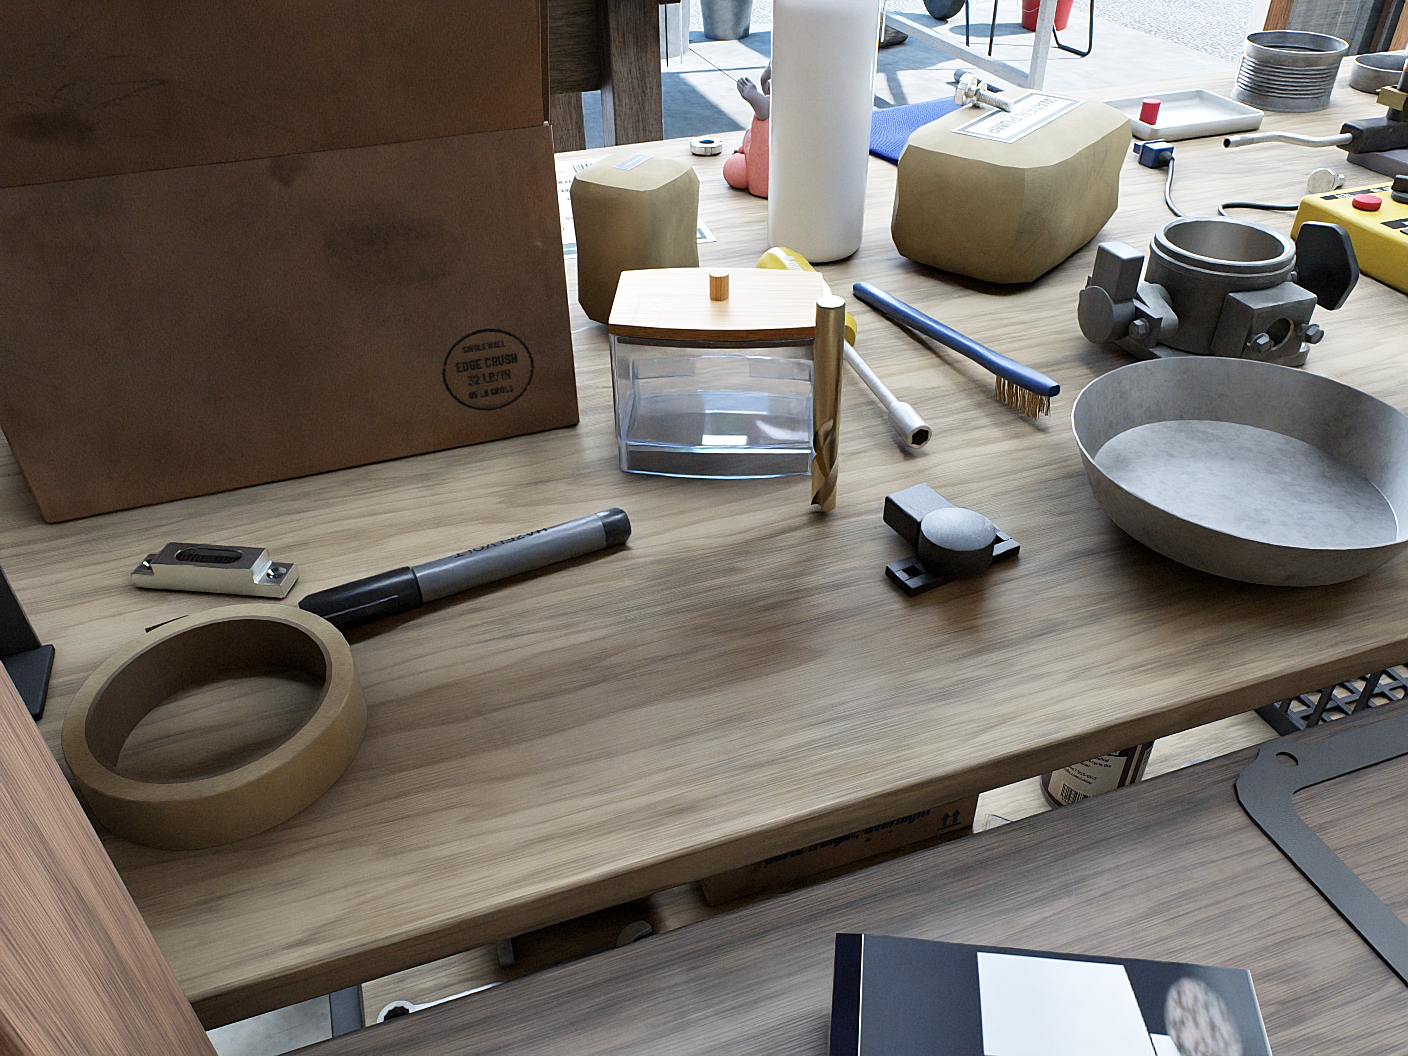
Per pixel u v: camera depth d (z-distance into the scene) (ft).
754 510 1.617
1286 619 1.406
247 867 1.124
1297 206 2.509
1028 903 1.151
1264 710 4.150
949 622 1.411
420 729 1.275
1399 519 1.486
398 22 1.370
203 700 1.318
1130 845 1.208
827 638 1.390
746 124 12.790
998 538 1.533
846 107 2.138
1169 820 1.234
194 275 1.477
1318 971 1.084
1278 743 1.316
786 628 1.407
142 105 1.336
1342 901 1.140
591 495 1.655
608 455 1.744
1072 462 1.708
